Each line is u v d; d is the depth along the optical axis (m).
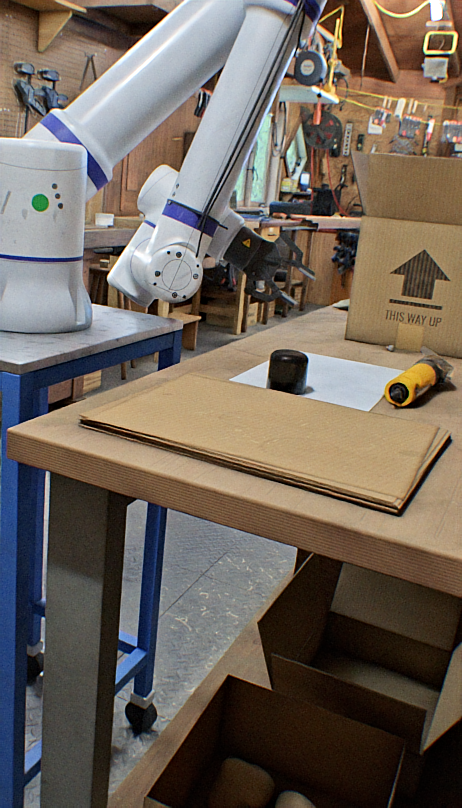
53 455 0.770
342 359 1.264
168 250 1.209
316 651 1.541
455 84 7.379
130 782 1.179
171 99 1.284
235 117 1.184
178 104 1.311
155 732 1.550
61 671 0.873
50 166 1.070
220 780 1.141
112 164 1.306
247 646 1.561
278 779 1.206
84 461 0.752
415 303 1.368
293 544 0.658
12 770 1.120
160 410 0.860
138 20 4.259
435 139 7.705
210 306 5.906
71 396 3.610
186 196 1.211
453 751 1.303
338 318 1.684
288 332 1.467
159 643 1.854
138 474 0.723
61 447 0.763
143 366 4.573
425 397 1.067
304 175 7.623
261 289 6.305
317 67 5.272
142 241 1.333
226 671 1.474
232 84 1.181
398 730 1.152
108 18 4.156
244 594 2.111
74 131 1.234
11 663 1.067
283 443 0.784
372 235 1.375
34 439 0.778
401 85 7.750
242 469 0.731
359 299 1.411
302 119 7.369
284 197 7.274
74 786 0.906
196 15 1.250
